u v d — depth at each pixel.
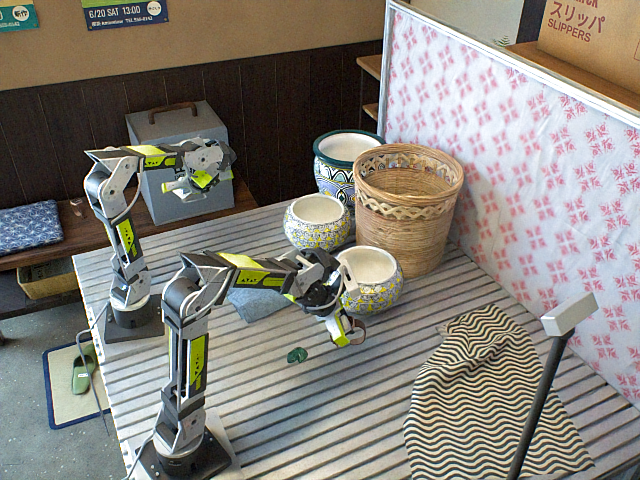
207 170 1.481
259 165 2.825
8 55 2.166
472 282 1.653
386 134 1.988
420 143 1.817
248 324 1.520
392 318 1.550
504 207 1.540
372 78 2.560
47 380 2.287
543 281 1.480
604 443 1.244
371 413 1.314
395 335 1.491
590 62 1.397
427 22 1.601
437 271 1.692
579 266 1.358
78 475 1.973
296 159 2.884
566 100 1.268
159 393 1.345
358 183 1.555
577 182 1.299
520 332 1.483
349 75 2.737
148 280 1.447
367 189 1.526
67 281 2.425
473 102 1.543
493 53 1.408
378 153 1.699
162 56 2.375
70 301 2.454
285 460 1.211
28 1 2.090
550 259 1.437
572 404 1.323
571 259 1.374
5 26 2.106
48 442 2.073
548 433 1.262
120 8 2.214
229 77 2.526
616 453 1.225
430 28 1.625
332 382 1.371
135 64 2.353
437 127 1.715
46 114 2.328
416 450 1.228
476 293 1.617
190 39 2.379
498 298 1.601
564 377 1.385
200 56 2.433
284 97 2.674
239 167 2.790
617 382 1.345
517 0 2.016
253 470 1.192
